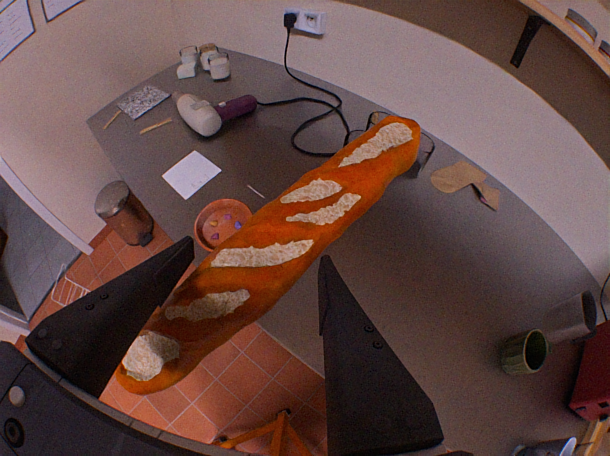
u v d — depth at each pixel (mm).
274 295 114
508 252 440
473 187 531
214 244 423
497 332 351
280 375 1062
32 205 775
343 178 131
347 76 676
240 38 803
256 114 622
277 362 1096
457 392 301
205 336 102
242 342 1137
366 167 135
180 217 454
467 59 411
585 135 278
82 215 1135
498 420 256
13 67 341
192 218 454
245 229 121
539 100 338
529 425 229
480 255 436
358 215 137
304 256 116
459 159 579
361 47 573
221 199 450
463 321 367
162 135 578
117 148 557
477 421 265
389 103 654
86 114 860
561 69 244
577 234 415
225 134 578
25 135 589
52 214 924
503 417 257
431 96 550
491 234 463
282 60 778
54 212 937
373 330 77
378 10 458
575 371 263
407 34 465
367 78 639
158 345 101
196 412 921
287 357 1111
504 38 308
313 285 400
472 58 401
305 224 120
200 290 108
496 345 338
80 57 645
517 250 444
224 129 588
